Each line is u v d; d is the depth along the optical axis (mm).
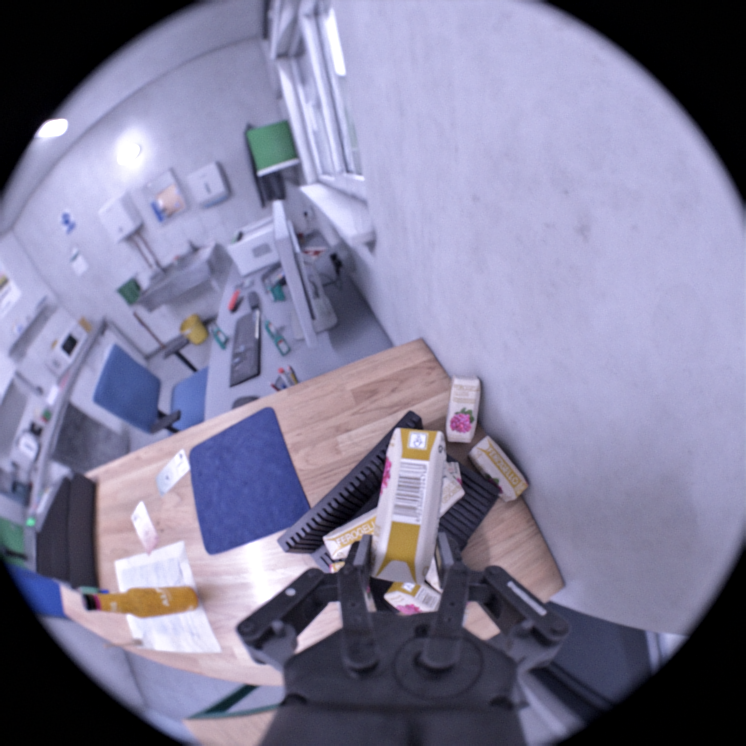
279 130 948
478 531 286
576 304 141
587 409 159
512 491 274
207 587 255
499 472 293
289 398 472
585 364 151
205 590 250
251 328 952
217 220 1654
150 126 650
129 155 706
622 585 94
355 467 292
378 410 431
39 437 629
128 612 103
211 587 256
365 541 130
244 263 1268
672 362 69
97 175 637
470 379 335
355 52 153
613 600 98
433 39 70
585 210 95
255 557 295
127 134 565
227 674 143
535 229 148
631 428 112
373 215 488
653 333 81
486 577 81
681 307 54
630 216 65
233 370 836
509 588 69
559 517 219
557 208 116
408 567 110
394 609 215
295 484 366
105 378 708
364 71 181
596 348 135
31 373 680
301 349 859
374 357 503
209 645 178
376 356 504
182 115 742
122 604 102
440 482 138
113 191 862
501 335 259
